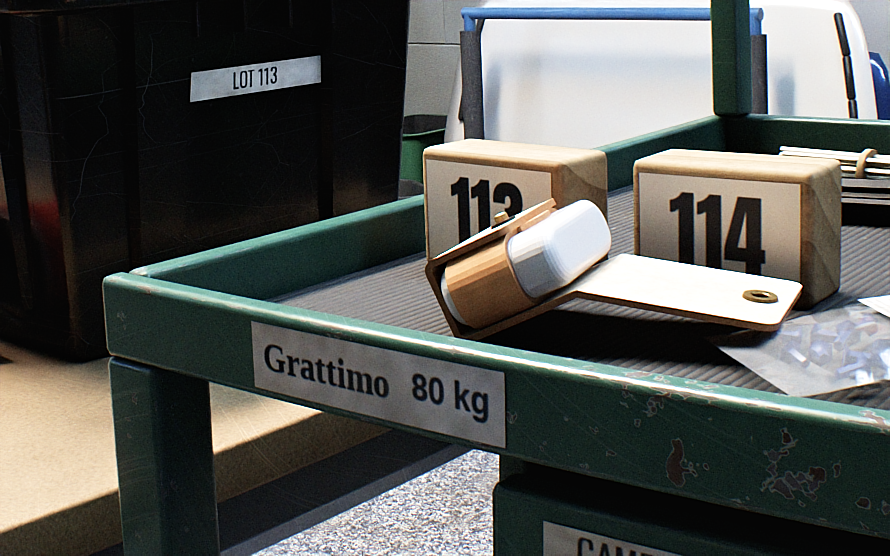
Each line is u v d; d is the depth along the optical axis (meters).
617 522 0.370
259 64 0.868
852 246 0.575
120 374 0.510
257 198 0.880
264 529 0.713
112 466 0.637
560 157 0.546
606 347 0.463
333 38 0.898
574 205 0.496
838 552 0.330
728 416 0.339
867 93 2.727
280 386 0.451
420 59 4.247
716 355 0.444
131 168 0.804
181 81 0.816
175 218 0.826
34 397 0.743
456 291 0.473
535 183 0.546
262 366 0.456
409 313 0.524
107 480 0.619
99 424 0.696
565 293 0.464
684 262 0.518
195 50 0.832
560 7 3.088
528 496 0.391
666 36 3.044
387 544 2.295
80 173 0.784
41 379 0.775
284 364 0.448
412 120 4.203
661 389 0.353
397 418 0.417
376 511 2.439
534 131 3.283
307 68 0.897
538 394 0.380
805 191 0.482
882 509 0.310
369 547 2.288
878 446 0.311
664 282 0.469
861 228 0.606
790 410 0.328
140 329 0.499
